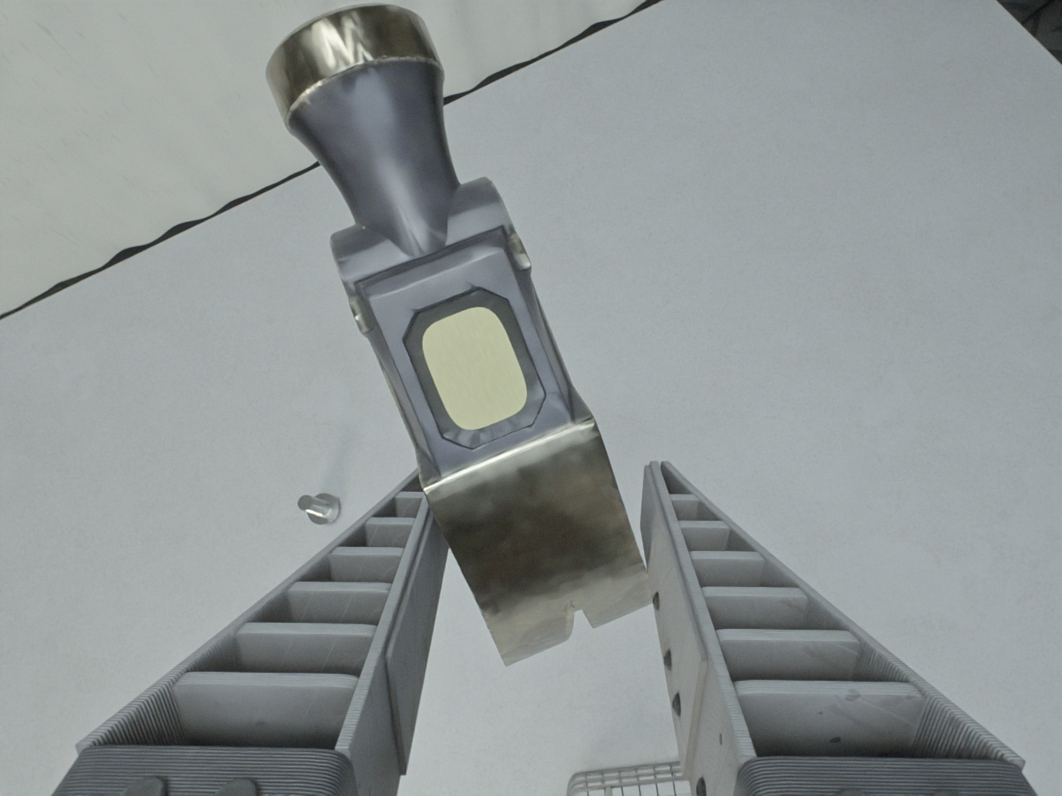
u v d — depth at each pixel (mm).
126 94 642
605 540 118
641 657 616
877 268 708
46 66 586
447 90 825
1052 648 586
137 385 752
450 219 110
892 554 621
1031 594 600
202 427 728
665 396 688
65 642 671
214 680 82
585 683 613
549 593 123
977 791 68
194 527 695
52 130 641
